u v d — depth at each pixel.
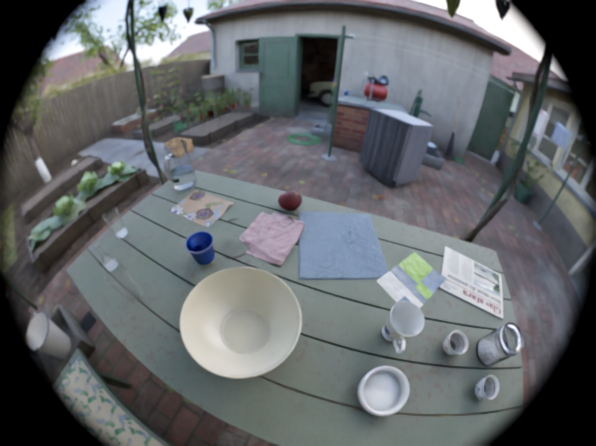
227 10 3.073
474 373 0.307
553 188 1.769
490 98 3.153
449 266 0.585
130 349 0.340
